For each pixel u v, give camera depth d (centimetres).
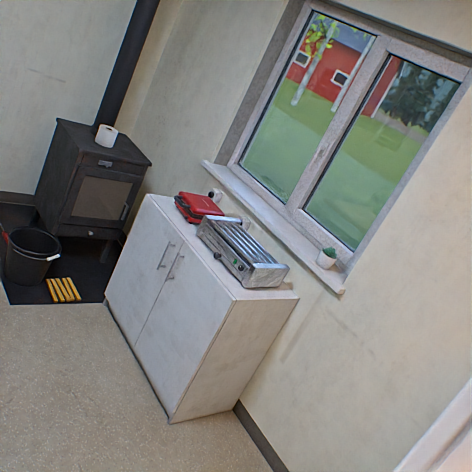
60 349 241.2
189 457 219.5
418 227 190.6
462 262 177.1
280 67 273.0
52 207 289.6
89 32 304.7
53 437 197.7
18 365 221.1
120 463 201.2
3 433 189.5
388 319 196.9
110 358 251.4
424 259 187.8
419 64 208.4
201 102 301.6
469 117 179.5
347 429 206.7
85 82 321.3
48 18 287.3
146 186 341.0
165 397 230.7
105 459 199.6
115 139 306.7
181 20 325.4
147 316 247.6
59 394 217.4
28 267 262.3
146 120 348.1
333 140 238.4
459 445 104.6
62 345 244.1
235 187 270.2
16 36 283.3
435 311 183.0
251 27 272.8
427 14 195.1
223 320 205.7
